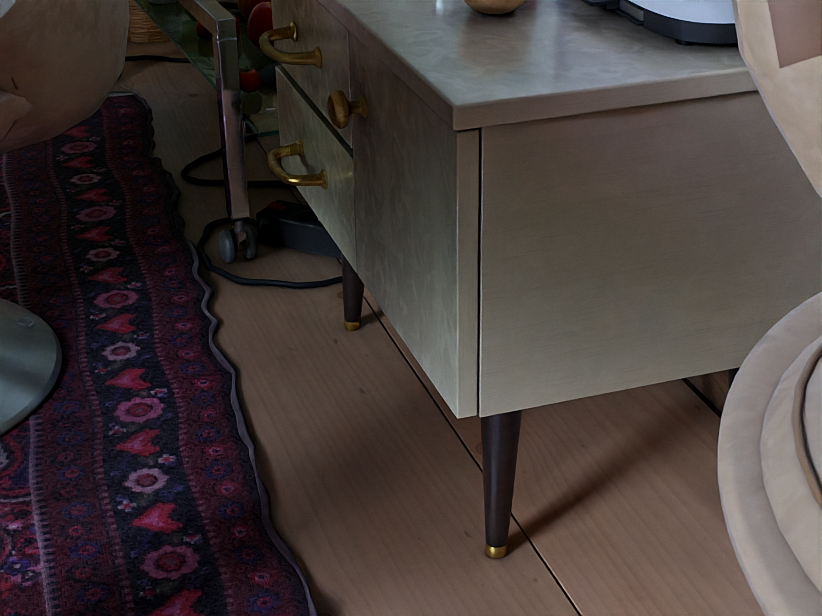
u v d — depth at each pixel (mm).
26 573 1264
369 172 1270
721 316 1176
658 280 1139
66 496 1372
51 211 1995
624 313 1142
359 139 1284
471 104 1011
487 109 1016
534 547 1303
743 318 1184
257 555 1286
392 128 1178
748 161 1116
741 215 1137
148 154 2196
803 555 623
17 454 1440
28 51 1195
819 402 709
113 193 2047
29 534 1317
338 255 1854
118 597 1235
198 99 2434
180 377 1575
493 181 1050
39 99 1255
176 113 2372
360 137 1280
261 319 1708
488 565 1277
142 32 2718
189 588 1245
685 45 1123
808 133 834
